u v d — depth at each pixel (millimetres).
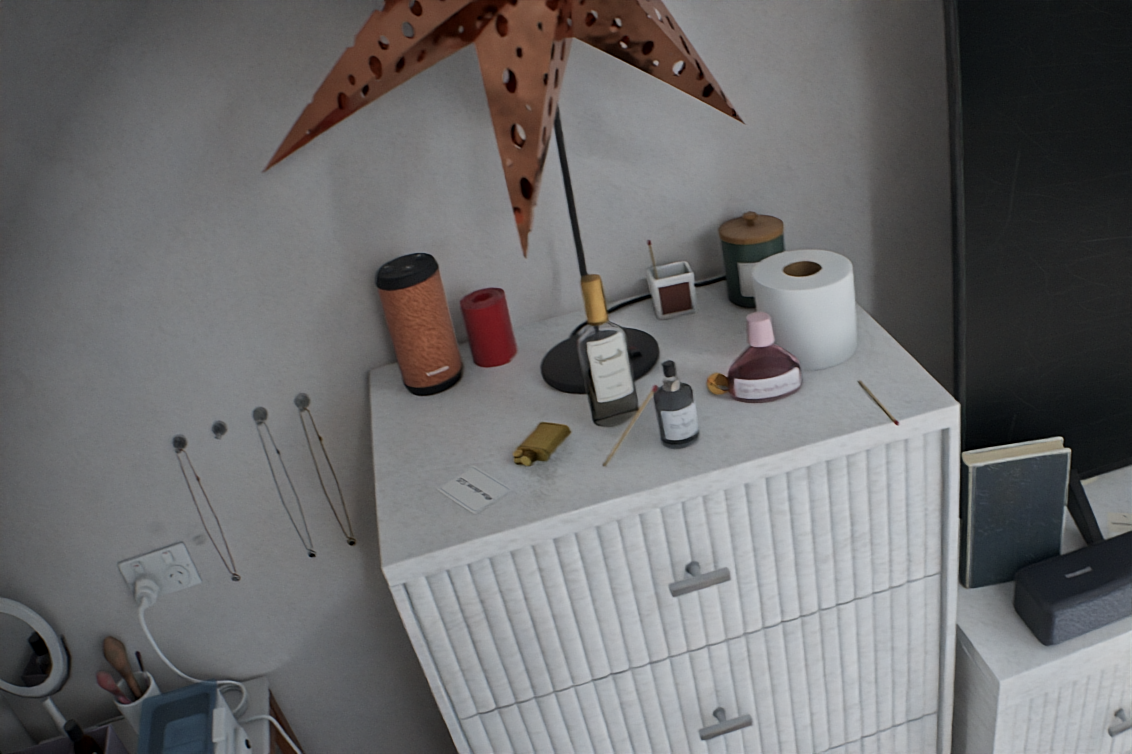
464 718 1138
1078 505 1422
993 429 1345
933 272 1535
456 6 871
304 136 877
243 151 1099
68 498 1240
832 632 1251
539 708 1166
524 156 1016
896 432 1101
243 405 1279
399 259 1181
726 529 1114
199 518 1340
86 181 1031
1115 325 1318
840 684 1309
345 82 874
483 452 1120
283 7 1019
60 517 1249
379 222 1218
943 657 1336
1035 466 1291
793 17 1246
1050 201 1180
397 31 873
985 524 1333
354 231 1212
